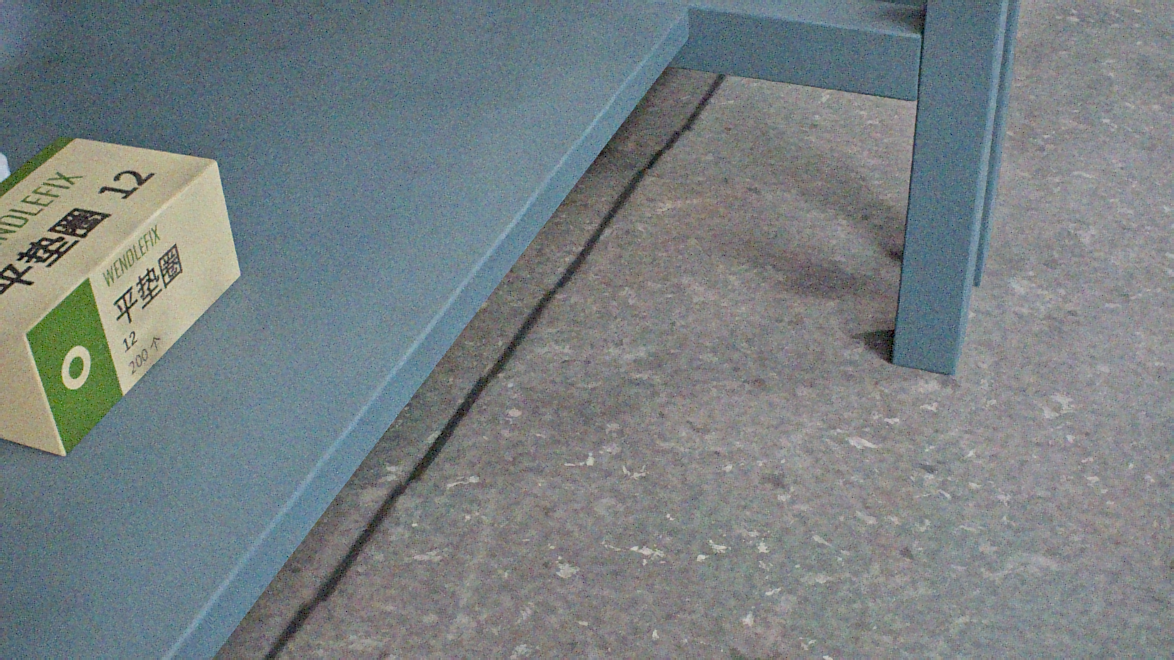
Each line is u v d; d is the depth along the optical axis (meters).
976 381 0.841
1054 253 0.951
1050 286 0.919
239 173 0.641
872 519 0.749
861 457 0.790
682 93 1.168
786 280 0.938
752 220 1.001
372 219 0.603
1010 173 1.041
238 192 0.627
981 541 0.731
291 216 0.608
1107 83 1.158
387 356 0.522
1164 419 0.803
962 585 0.706
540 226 0.625
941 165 0.770
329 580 0.729
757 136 1.102
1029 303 0.904
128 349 0.505
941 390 0.836
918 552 0.727
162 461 0.478
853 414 0.821
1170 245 0.953
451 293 0.554
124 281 0.496
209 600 0.423
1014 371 0.847
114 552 0.441
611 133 0.691
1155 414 0.807
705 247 0.975
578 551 0.740
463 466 0.799
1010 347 0.867
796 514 0.755
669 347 0.883
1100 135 1.084
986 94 0.736
